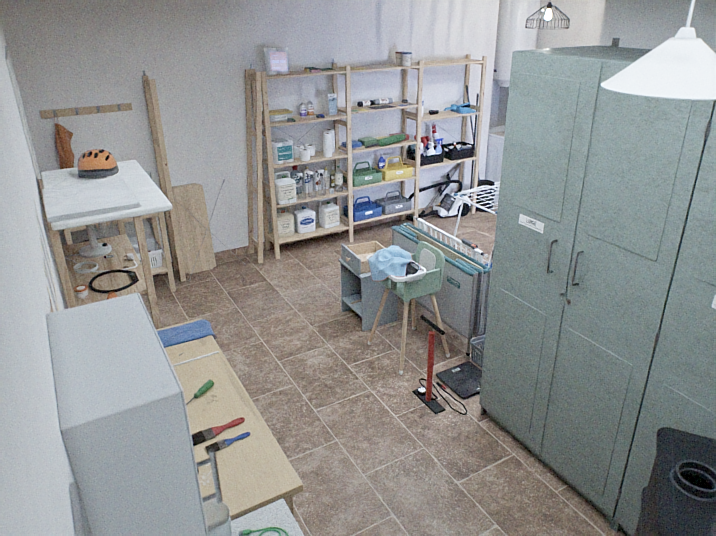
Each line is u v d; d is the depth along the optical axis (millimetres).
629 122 2182
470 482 3026
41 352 865
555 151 2528
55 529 549
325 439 3327
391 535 2731
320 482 3032
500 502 2905
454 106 6272
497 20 6321
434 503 2902
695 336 2139
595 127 2325
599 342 2548
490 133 6888
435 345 4216
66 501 705
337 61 5532
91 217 2495
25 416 534
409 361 4034
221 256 5635
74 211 2487
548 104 2506
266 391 3737
